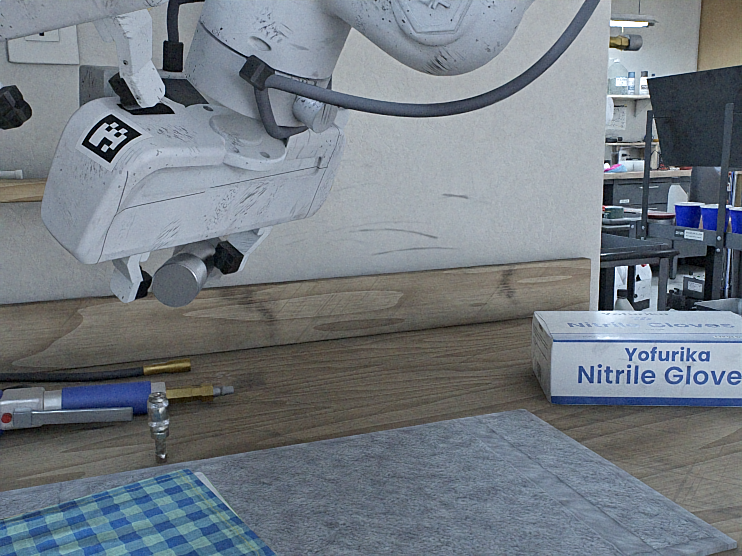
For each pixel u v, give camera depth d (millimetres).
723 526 462
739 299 2469
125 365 830
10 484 538
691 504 490
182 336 856
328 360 835
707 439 596
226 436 618
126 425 648
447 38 308
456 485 513
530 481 517
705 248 5994
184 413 675
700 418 641
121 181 331
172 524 457
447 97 950
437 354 851
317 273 928
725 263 4102
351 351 870
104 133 336
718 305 2455
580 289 1043
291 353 866
